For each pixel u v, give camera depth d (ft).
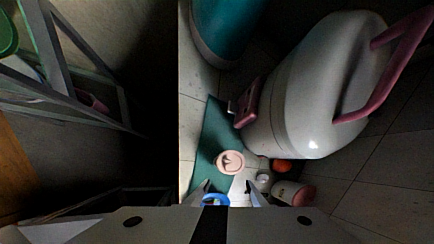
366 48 0.409
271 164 1.395
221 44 0.613
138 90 1.760
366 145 1.099
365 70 0.441
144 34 0.914
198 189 0.357
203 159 0.997
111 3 0.744
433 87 0.802
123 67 1.308
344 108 0.493
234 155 0.837
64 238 1.249
